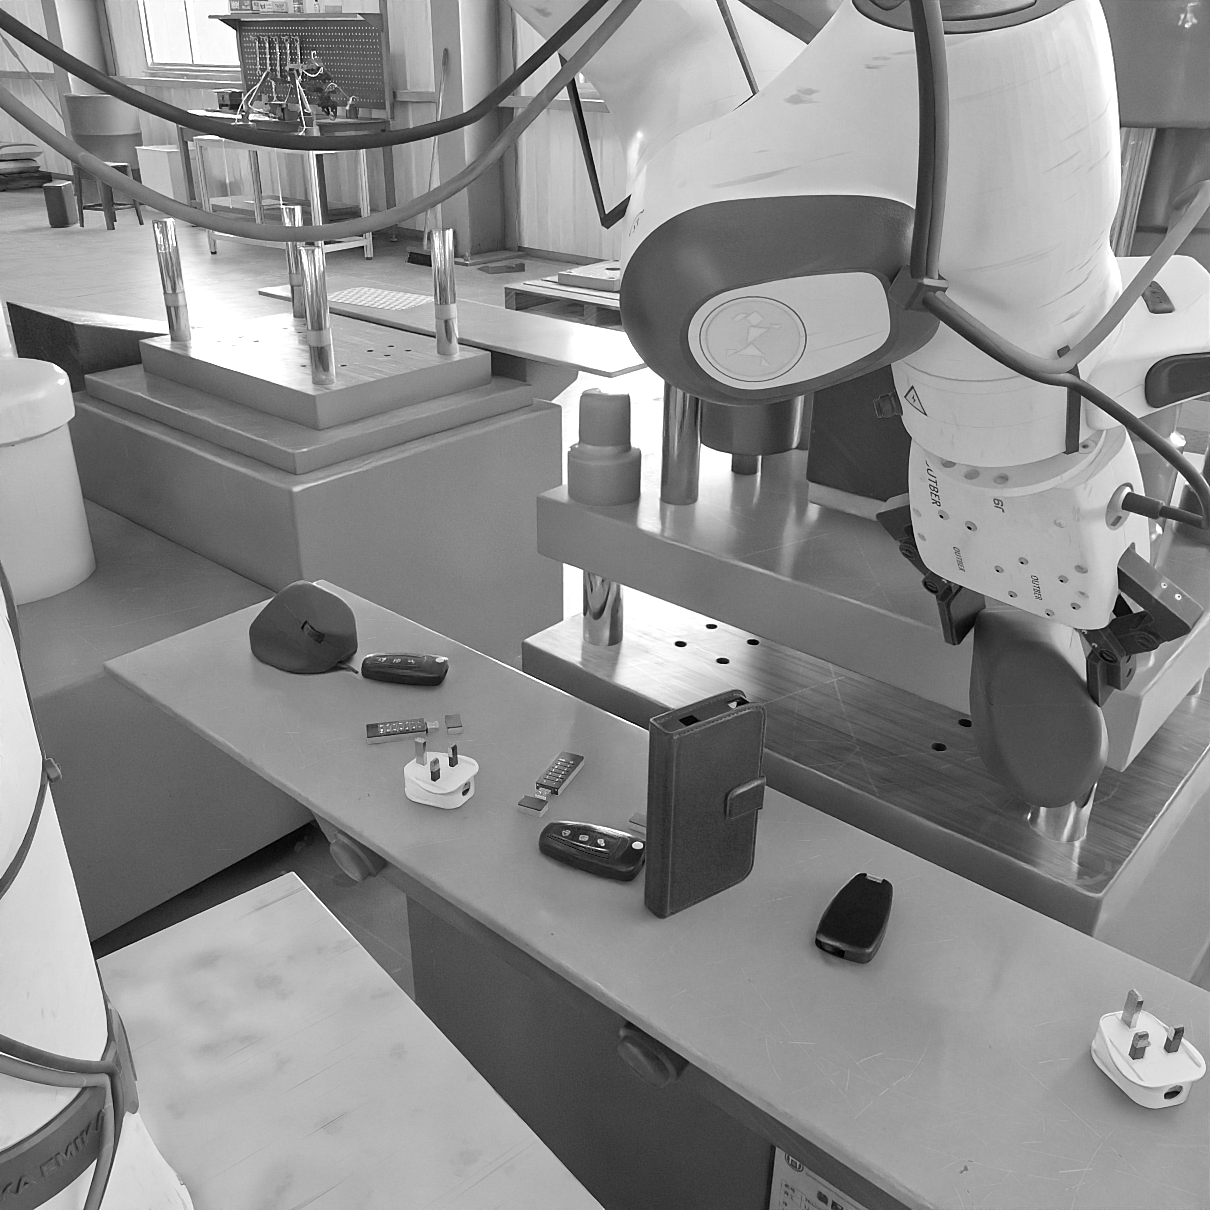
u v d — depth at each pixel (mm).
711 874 769
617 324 5952
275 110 7430
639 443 4194
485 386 2143
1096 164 369
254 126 7470
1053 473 468
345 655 1058
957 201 370
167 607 1838
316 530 1825
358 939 1873
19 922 411
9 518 1786
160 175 9378
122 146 9719
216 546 1984
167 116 366
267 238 392
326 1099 638
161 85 9742
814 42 376
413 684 1028
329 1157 605
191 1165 600
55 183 8758
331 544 1857
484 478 2080
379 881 2002
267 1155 606
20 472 1772
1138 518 500
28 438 1758
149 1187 529
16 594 1835
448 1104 636
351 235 407
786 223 375
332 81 8228
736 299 388
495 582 2187
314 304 1861
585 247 7462
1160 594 503
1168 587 505
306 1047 671
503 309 2473
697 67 444
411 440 1975
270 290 2638
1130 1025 651
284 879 804
